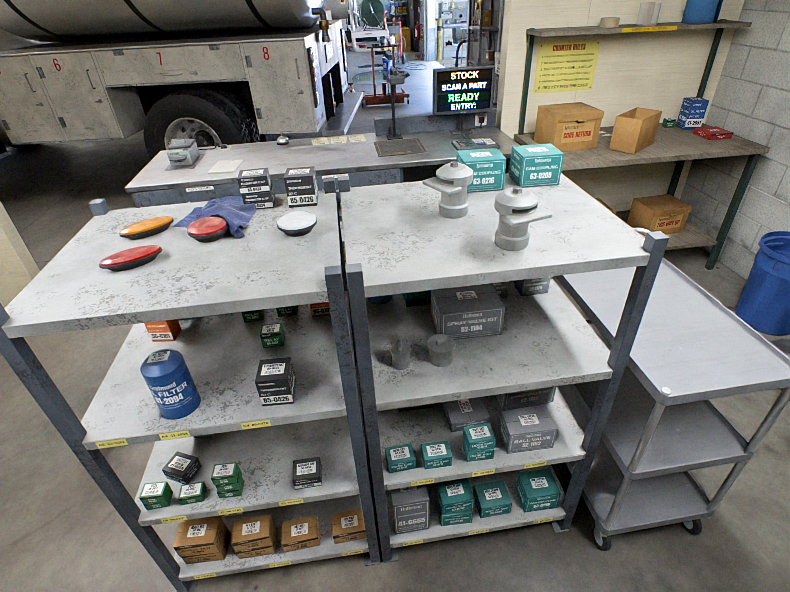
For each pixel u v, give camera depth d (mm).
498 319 1384
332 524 1654
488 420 1583
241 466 1503
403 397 1224
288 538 1617
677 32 2948
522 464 1472
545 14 2781
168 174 2613
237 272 1062
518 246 1082
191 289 1009
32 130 4548
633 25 2778
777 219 2856
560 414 1628
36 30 4434
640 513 1667
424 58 12470
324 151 2846
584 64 2979
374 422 1251
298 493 1415
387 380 1279
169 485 1402
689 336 1423
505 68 2934
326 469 1482
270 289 996
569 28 2747
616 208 3653
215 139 4808
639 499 1712
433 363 1315
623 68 3032
